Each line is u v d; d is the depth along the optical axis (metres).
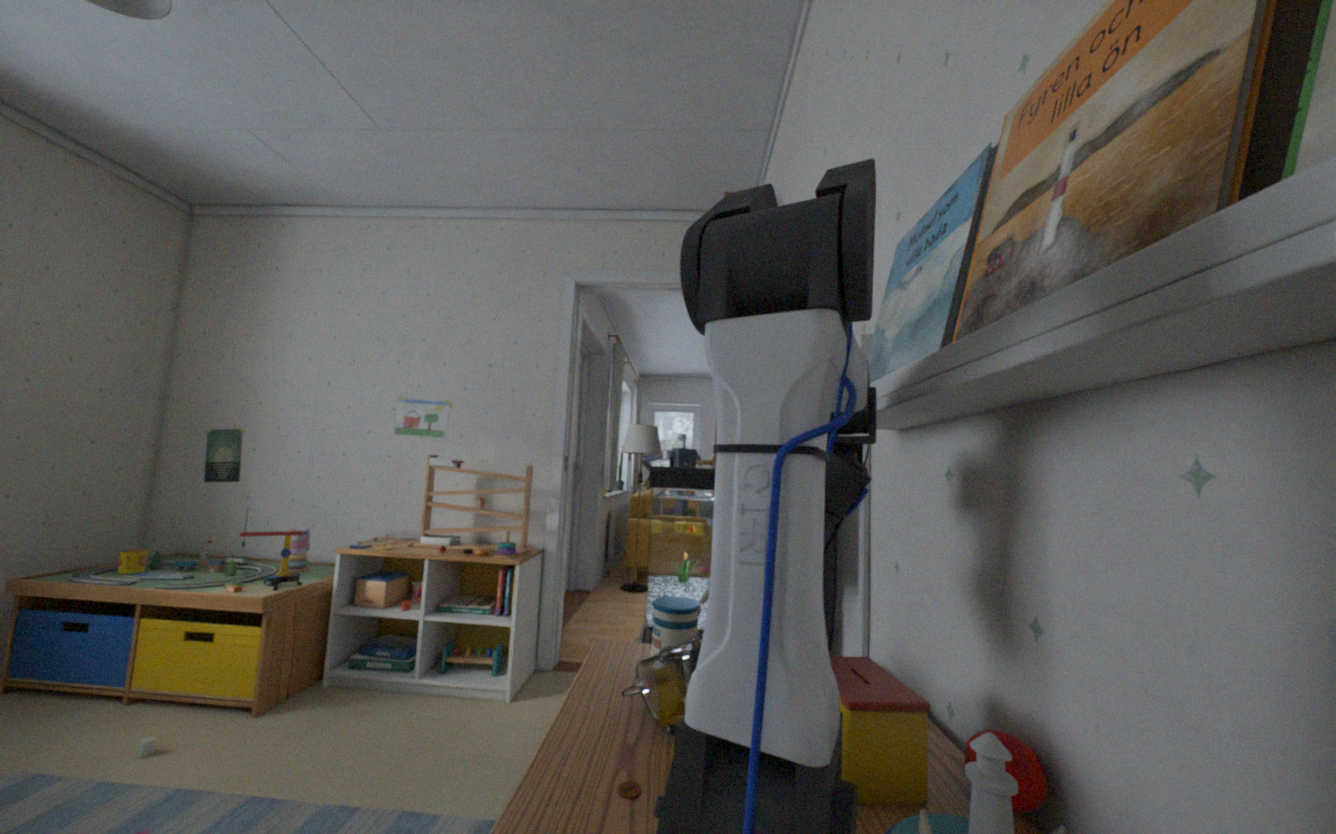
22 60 1.766
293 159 2.278
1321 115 0.191
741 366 0.222
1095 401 0.351
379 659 2.137
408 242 2.646
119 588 1.877
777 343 0.215
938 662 0.546
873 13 0.852
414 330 2.595
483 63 1.678
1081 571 0.356
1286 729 0.233
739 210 0.257
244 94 1.880
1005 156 0.432
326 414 2.582
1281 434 0.240
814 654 0.199
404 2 1.469
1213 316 0.201
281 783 1.467
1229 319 0.203
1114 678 0.326
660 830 0.212
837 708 0.215
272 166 2.342
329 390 2.594
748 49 1.572
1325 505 0.222
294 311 2.651
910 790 0.385
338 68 1.731
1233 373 0.262
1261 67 0.226
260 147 2.201
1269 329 0.213
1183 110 0.253
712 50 1.582
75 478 2.280
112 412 2.415
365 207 2.668
